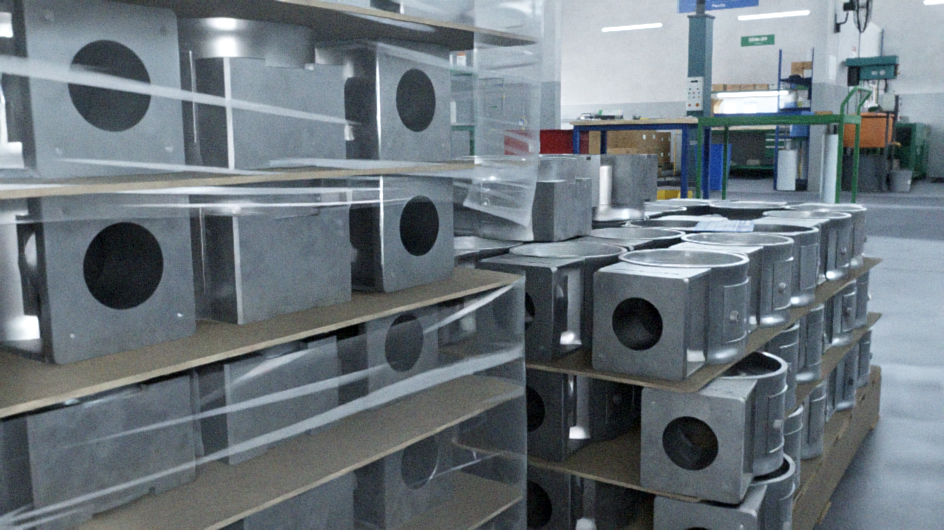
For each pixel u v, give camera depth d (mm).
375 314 792
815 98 10626
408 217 982
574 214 1402
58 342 612
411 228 981
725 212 1990
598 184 1632
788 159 10743
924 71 13506
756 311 1306
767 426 1080
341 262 836
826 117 5179
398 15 749
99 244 813
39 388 562
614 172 1666
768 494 1078
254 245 748
